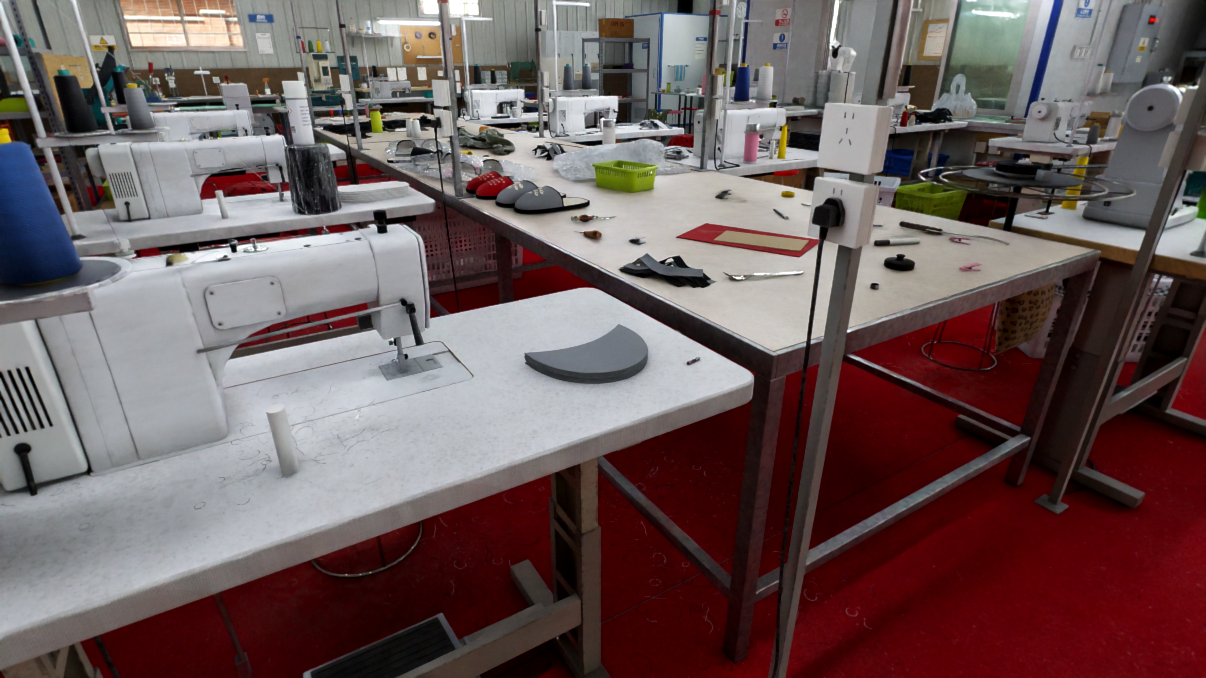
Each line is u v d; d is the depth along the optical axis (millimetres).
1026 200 4072
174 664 1385
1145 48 5955
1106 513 1834
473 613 1515
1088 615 1495
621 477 1711
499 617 1504
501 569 1647
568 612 1210
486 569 1647
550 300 1349
